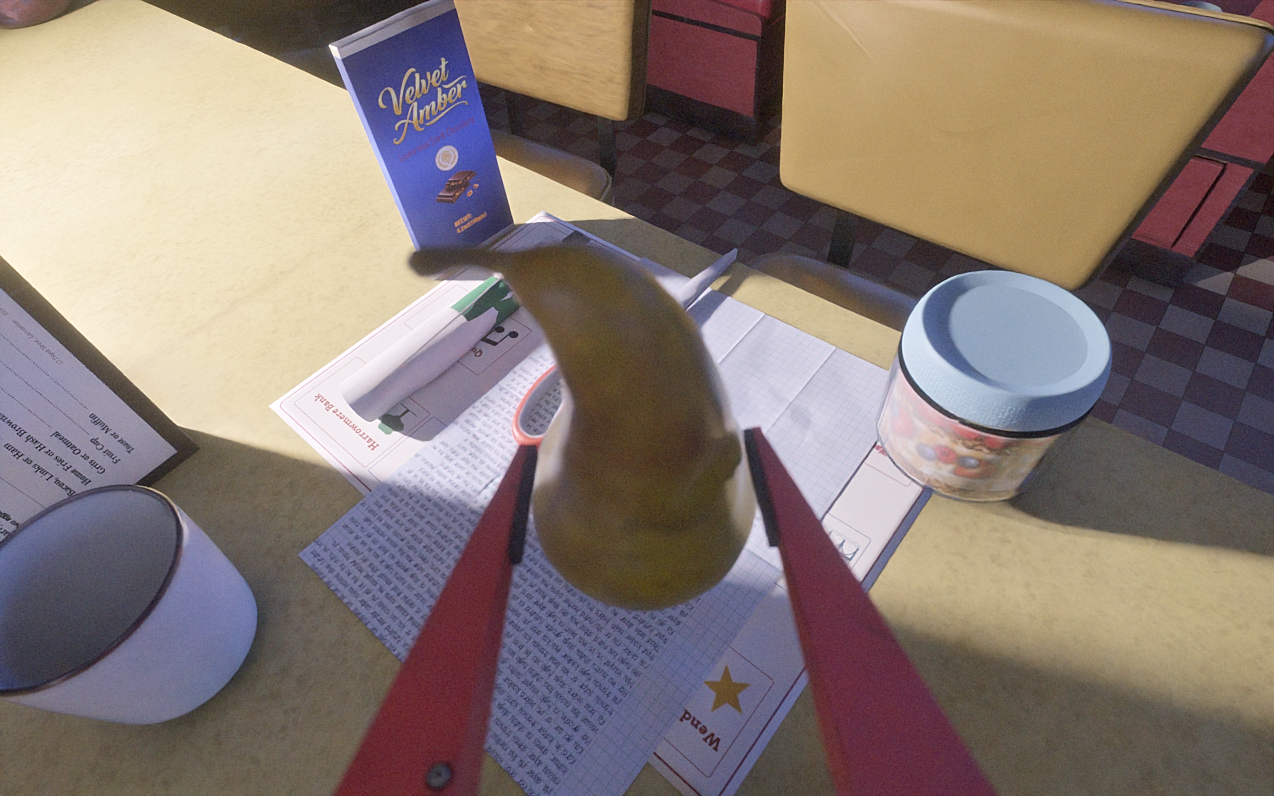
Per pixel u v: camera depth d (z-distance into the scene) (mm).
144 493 293
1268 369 1519
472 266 89
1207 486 346
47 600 299
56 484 361
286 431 420
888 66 709
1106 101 607
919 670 301
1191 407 1473
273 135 661
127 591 331
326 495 387
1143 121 599
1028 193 693
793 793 276
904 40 686
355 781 89
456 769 89
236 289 514
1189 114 577
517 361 441
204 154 648
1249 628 301
